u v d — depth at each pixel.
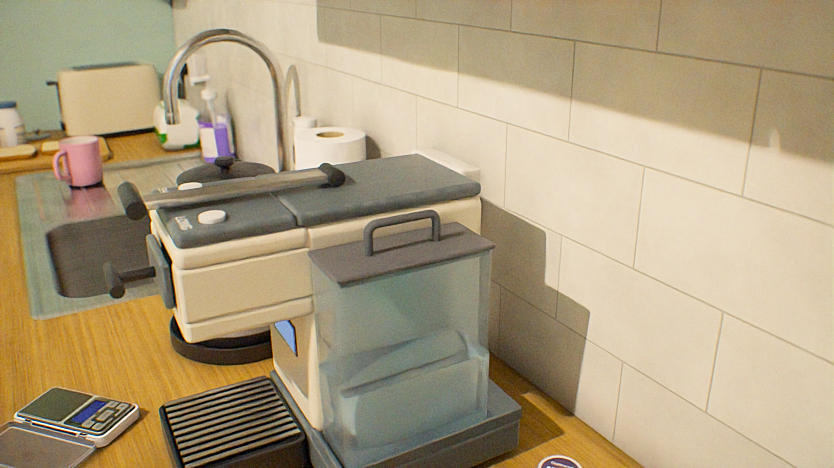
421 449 0.606
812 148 0.467
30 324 0.900
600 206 0.655
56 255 1.241
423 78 0.888
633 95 0.596
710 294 0.563
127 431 0.698
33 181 1.491
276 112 1.239
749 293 0.531
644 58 0.578
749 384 0.545
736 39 0.502
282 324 0.658
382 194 0.612
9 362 0.812
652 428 0.647
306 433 0.642
